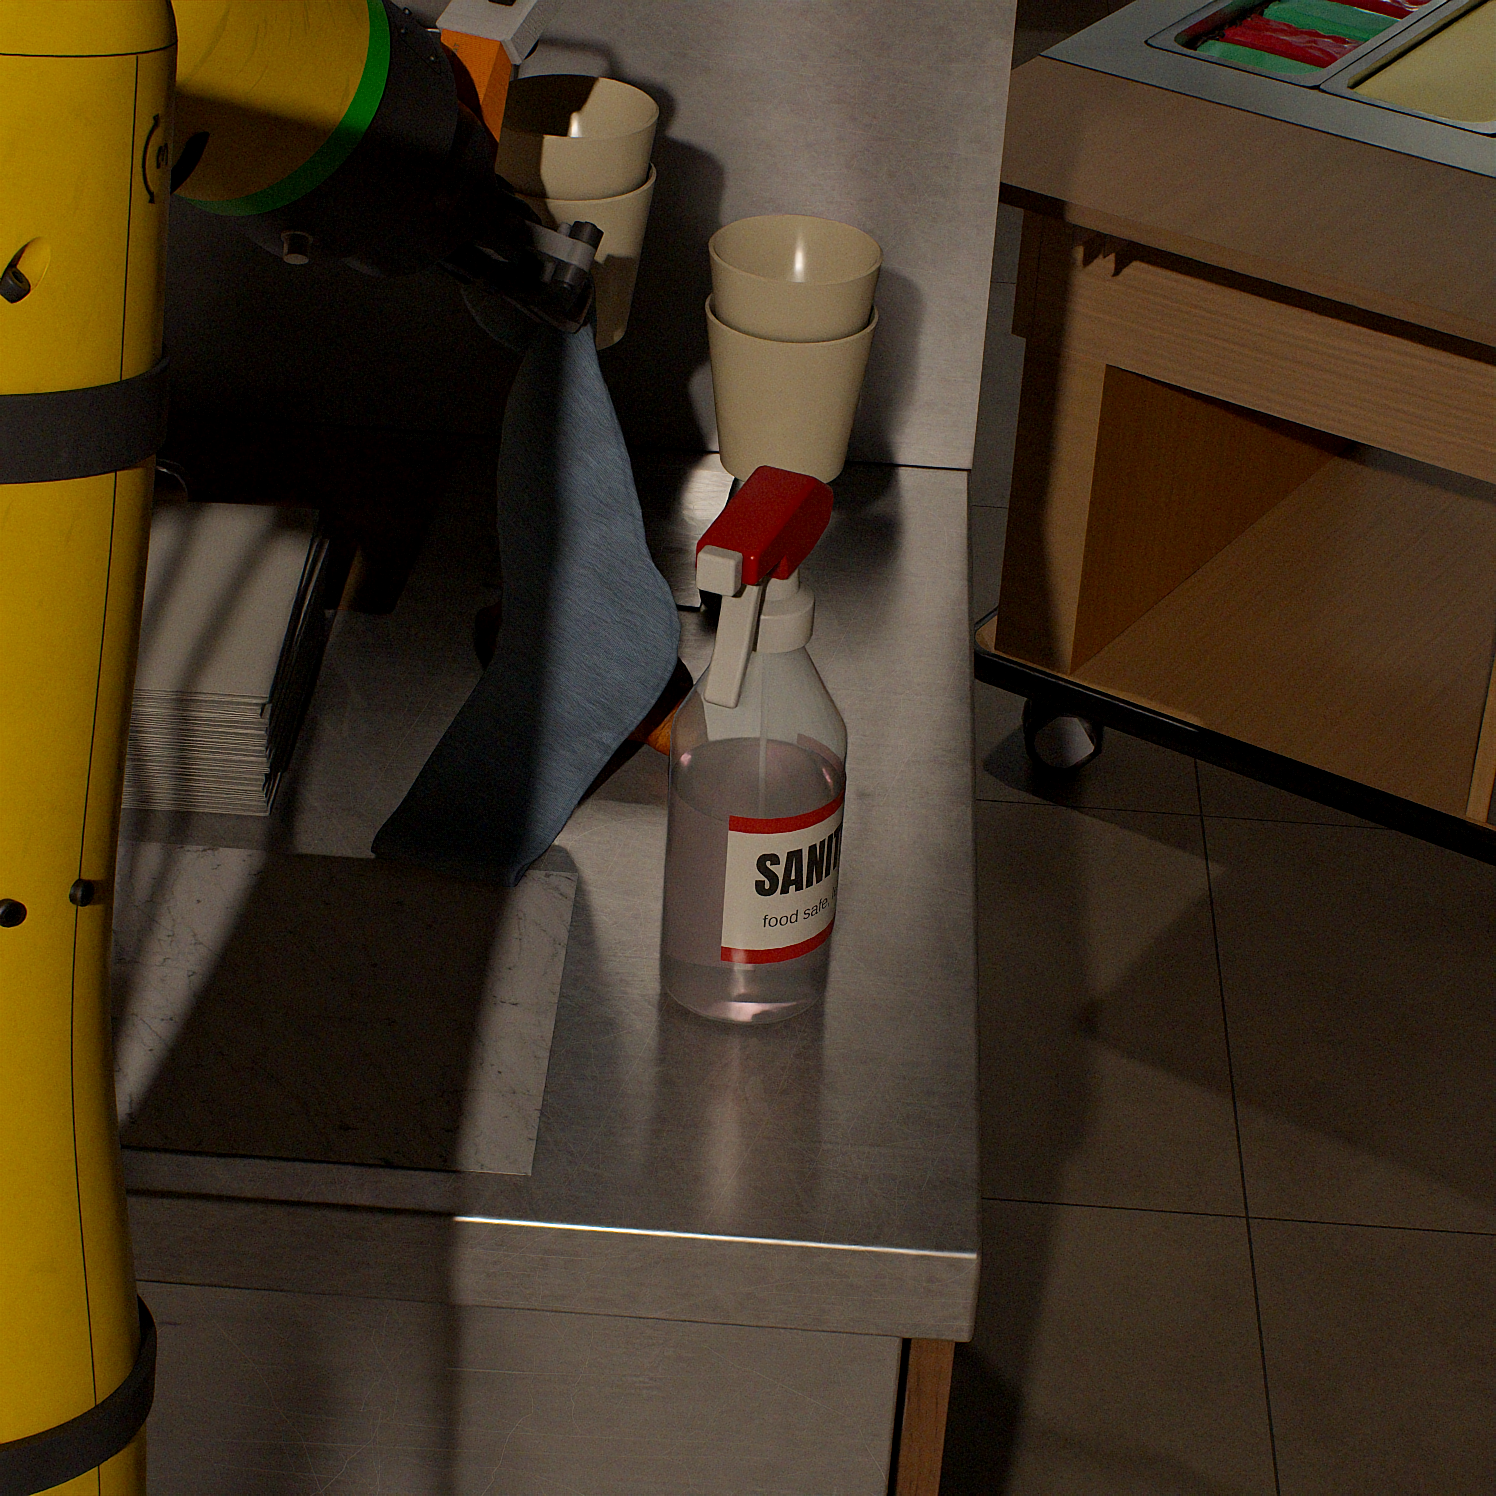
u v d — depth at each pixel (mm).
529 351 1495
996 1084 3015
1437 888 3309
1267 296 3061
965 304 1915
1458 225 2813
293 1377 1471
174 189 1219
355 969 1531
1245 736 3270
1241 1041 3087
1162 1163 2935
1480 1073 3065
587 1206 1405
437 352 1944
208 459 1926
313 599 1719
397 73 1285
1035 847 3332
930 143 1870
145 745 1615
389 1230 1401
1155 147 2918
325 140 1262
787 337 1567
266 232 1309
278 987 1517
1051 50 3094
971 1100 1478
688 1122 1455
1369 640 3435
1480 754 3138
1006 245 4523
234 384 1960
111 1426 852
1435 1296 2809
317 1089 1458
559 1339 1454
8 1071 813
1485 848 3155
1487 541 3624
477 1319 1451
